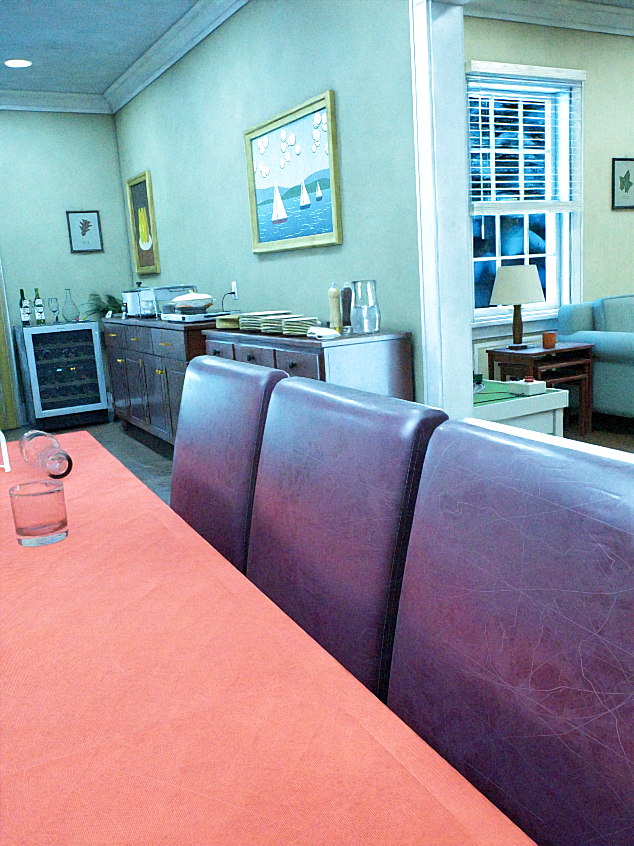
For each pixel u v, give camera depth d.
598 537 0.570
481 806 0.545
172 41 5.036
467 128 4.730
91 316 6.811
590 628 0.564
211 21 4.555
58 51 5.243
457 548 0.711
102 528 1.228
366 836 0.525
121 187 6.778
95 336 6.247
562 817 0.572
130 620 0.886
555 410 3.866
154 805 0.571
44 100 6.333
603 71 5.237
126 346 5.409
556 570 0.600
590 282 5.466
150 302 5.380
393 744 0.623
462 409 3.228
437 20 2.895
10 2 4.295
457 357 3.175
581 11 4.980
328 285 3.867
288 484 1.065
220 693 0.718
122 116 6.458
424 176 3.037
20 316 6.523
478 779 0.657
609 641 0.548
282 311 3.923
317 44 3.609
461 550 0.705
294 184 4.004
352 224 3.584
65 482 1.534
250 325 3.760
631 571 0.540
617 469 0.582
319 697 0.699
